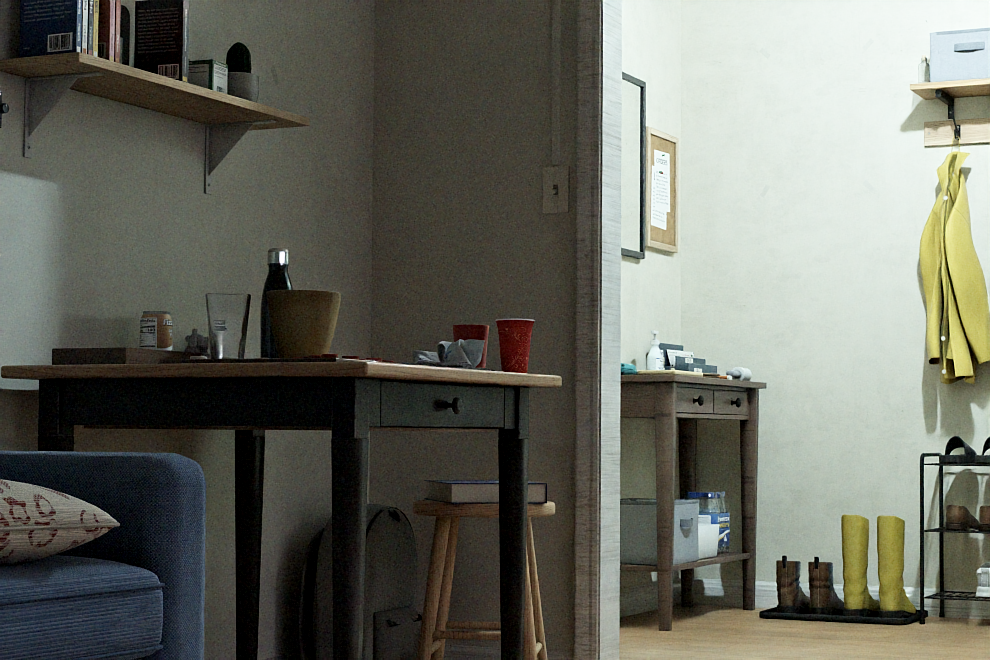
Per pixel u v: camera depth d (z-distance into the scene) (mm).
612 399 4622
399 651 4380
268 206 4430
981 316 6449
